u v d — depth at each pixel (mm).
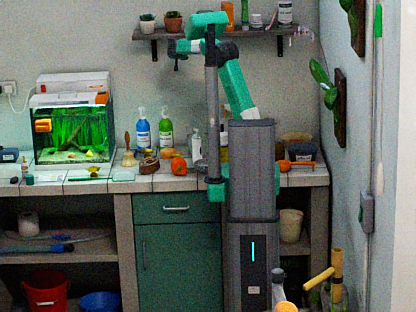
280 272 1925
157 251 4118
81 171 4135
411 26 2383
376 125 2827
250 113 3660
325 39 4035
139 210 4051
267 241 3615
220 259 4130
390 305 2669
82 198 4544
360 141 3160
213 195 3615
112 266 4669
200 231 4084
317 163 4110
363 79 3042
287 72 4325
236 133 3492
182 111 4392
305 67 4316
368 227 2931
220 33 3503
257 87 4350
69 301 4592
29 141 4446
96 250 4174
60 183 3998
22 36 4271
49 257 4130
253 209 3591
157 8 4225
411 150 2499
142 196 4029
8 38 4274
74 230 4401
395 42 2467
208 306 4211
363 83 3045
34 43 4282
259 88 4352
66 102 4057
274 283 1933
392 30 2500
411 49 2404
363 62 3026
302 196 4443
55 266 4672
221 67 3682
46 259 4134
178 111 4392
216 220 4066
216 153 3587
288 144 4267
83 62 4313
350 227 3473
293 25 4195
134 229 4082
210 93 3505
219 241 4100
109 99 4203
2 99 4374
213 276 4158
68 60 4310
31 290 4263
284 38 4270
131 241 4095
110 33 4266
